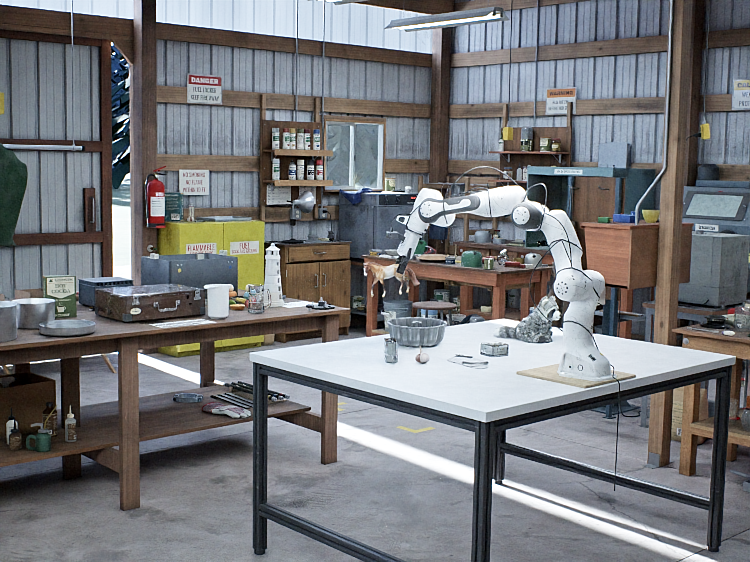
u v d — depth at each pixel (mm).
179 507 4916
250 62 9411
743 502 5124
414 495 5161
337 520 4780
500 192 3989
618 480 4806
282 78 9667
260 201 9568
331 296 9727
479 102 10658
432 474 5517
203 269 5832
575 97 9705
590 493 5236
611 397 3813
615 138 9451
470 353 4339
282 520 4202
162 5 8765
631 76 9281
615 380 3806
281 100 9637
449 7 10734
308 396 7304
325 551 4394
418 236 4210
